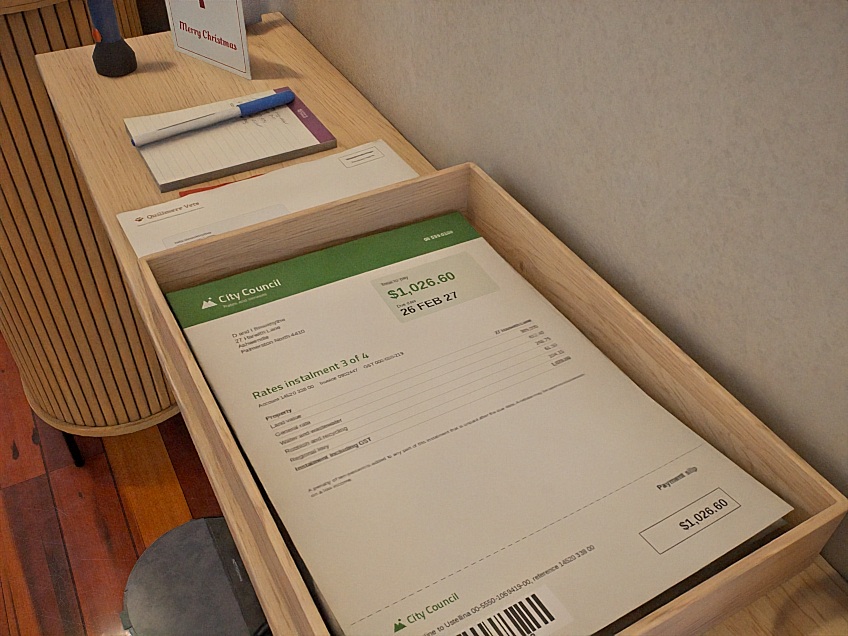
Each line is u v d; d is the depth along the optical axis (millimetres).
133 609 1570
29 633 1623
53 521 1814
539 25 469
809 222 344
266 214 588
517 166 539
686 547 363
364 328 478
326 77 760
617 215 460
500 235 551
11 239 1343
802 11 316
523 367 461
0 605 1665
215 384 438
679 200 411
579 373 458
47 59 773
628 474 399
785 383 385
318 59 788
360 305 491
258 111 687
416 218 562
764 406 403
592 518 377
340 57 760
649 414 433
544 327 489
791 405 386
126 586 1610
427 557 359
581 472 400
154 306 465
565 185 496
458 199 572
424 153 662
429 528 372
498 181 568
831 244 337
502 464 405
